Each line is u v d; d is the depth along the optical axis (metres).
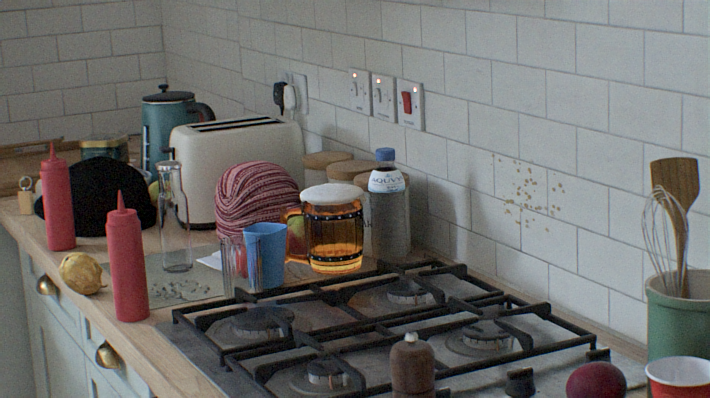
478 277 2.047
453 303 1.805
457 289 1.972
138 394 2.013
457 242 2.136
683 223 1.491
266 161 2.337
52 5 3.339
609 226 1.735
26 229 2.511
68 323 2.417
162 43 3.497
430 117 2.156
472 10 1.977
